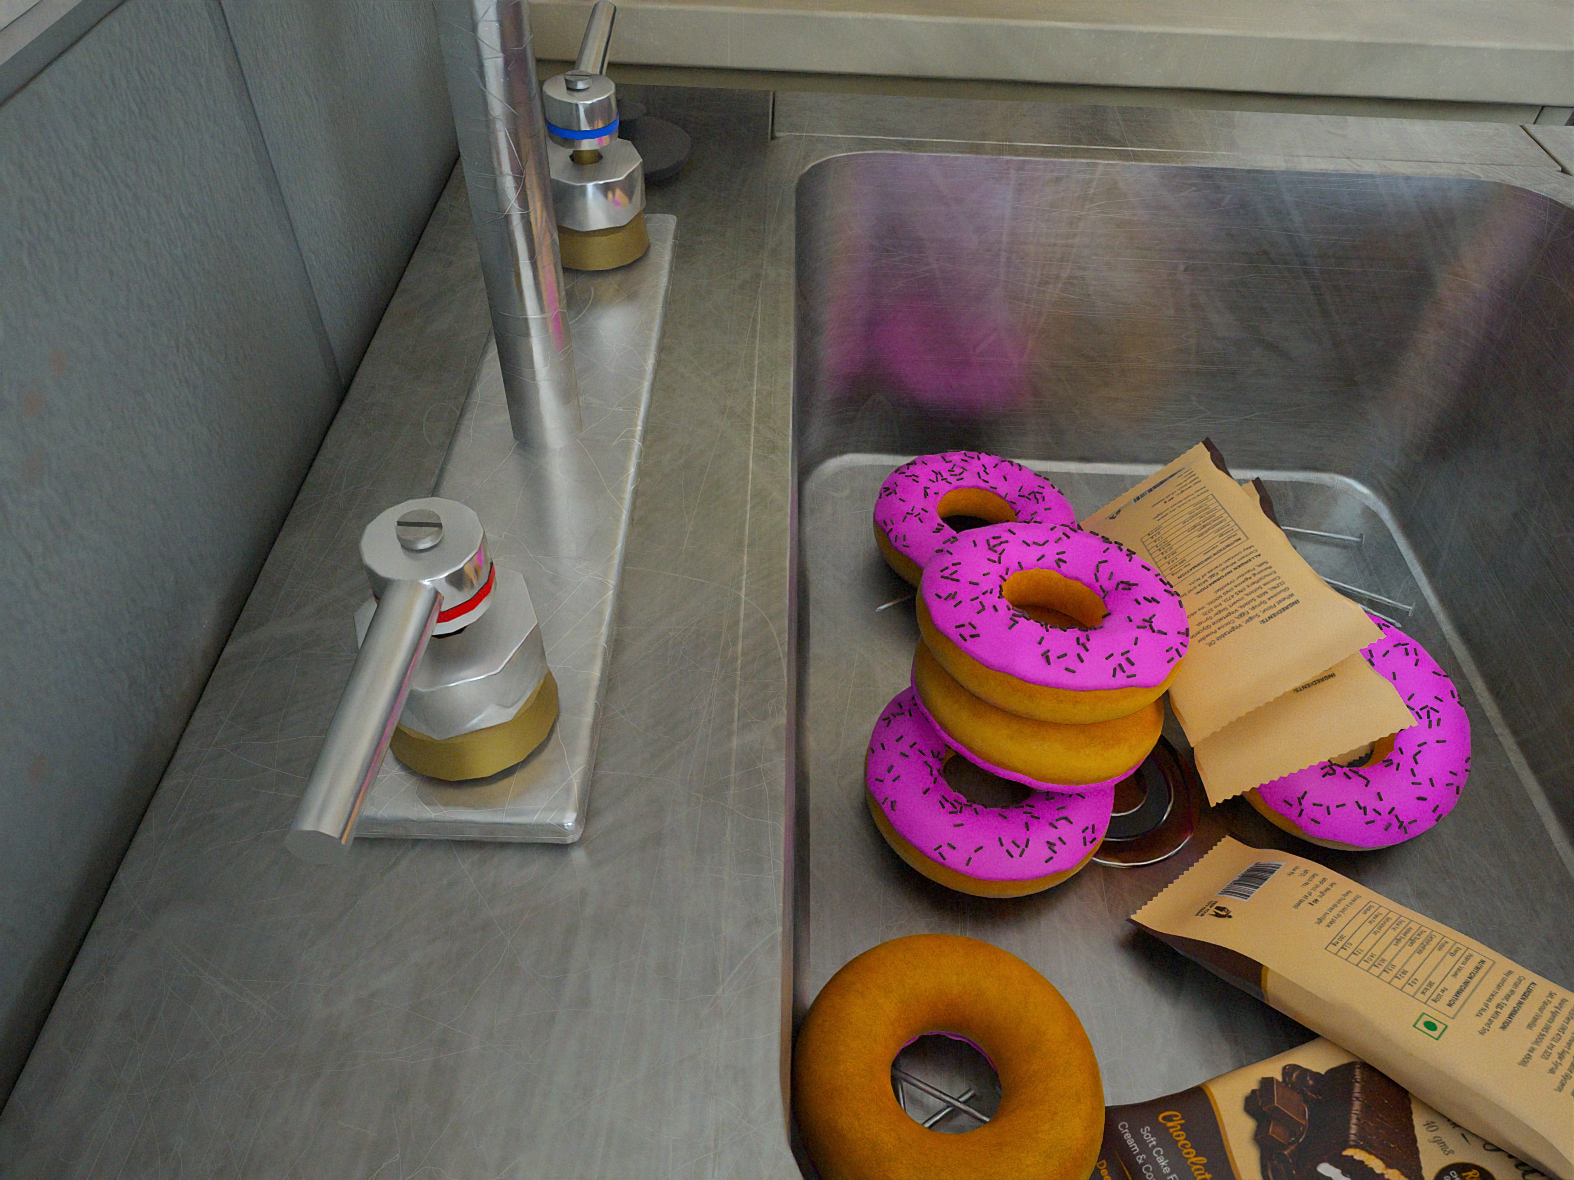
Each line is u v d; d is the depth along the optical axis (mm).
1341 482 625
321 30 356
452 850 251
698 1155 209
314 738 270
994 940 429
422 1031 223
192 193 282
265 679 282
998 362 582
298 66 340
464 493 316
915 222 528
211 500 297
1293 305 556
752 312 407
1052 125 527
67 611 238
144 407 264
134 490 261
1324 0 603
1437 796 442
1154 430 612
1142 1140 362
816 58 581
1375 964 379
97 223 243
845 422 609
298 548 315
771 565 318
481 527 222
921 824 426
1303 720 408
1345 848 449
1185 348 574
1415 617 557
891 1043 369
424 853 250
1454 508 559
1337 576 575
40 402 226
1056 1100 344
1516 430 519
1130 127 529
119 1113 210
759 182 477
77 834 244
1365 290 549
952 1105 376
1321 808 440
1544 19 596
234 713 275
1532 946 436
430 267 420
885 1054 365
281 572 308
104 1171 203
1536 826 475
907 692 474
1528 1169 351
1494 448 533
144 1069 216
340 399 386
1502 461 527
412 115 446
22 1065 229
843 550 575
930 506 550
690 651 294
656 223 425
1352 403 597
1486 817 477
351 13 380
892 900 439
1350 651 386
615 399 349
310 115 350
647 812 260
